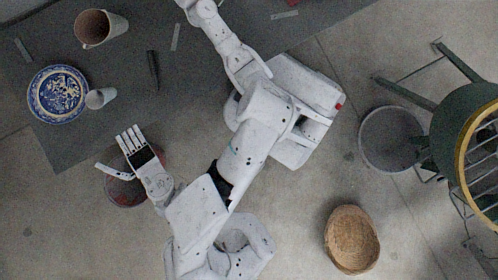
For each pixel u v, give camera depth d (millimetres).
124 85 1404
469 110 1351
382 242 2168
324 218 2173
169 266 828
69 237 2172
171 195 1053
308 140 1803
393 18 2211
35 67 1407
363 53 2204
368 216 2057
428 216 2173
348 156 2185
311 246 2168
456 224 2172
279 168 2183
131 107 1402
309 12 1413
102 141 1398
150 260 2167
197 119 2193
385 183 2179
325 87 1822
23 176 2183
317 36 2208
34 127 1400
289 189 2179
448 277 2162
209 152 2186
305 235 2170
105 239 2171
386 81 2063
